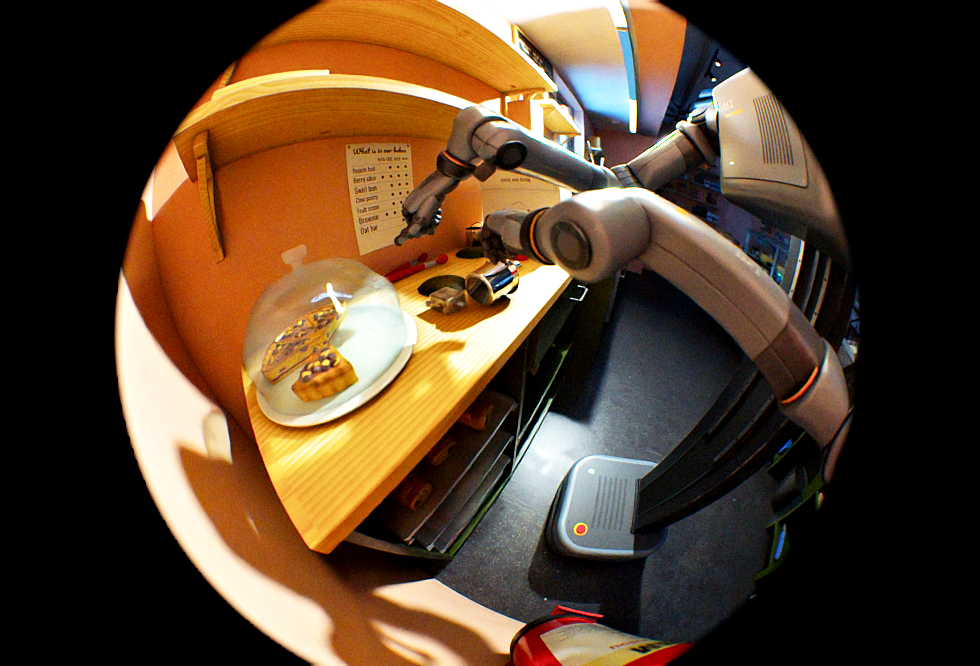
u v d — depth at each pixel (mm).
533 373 1027
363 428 217
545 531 725
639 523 485
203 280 183
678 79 857
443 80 439
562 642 69
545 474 960
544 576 548
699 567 315
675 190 3360
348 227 460
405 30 163
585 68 832
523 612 410
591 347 1299
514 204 643
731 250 99
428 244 713
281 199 287
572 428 1167
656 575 402
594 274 165
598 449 1038
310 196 343
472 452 491
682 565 380
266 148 187
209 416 172
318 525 118
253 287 298
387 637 81
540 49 682
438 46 275
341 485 159
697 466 350
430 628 160
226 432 211
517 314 406
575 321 1177
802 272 100
